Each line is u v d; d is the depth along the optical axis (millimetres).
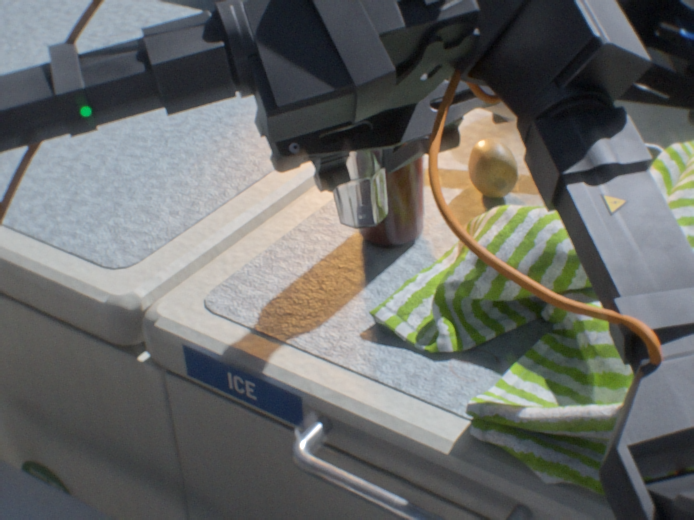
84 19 514
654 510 381
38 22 1313
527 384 720
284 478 806
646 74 613
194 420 840
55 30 1290
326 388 734
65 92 478
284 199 957
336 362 754
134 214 930
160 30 512
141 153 1022
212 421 825
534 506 654
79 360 899
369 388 732
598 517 633
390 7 500
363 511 767
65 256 882
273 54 491
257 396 766
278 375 751
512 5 525
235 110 1091
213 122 1071
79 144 1043
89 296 840
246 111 1088
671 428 400
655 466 411
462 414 705
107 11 1335
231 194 952
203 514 904
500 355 754
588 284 741
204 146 1029
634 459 400
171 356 807
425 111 621
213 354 778
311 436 717
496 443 673
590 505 639
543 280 748
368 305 808
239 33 490
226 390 785
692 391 409
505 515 673
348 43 491
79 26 513
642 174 482
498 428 674
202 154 1016
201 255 883
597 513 635
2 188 977
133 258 873
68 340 894
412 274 840
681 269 451
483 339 763
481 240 774
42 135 488
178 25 513
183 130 1059
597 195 474
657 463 409
